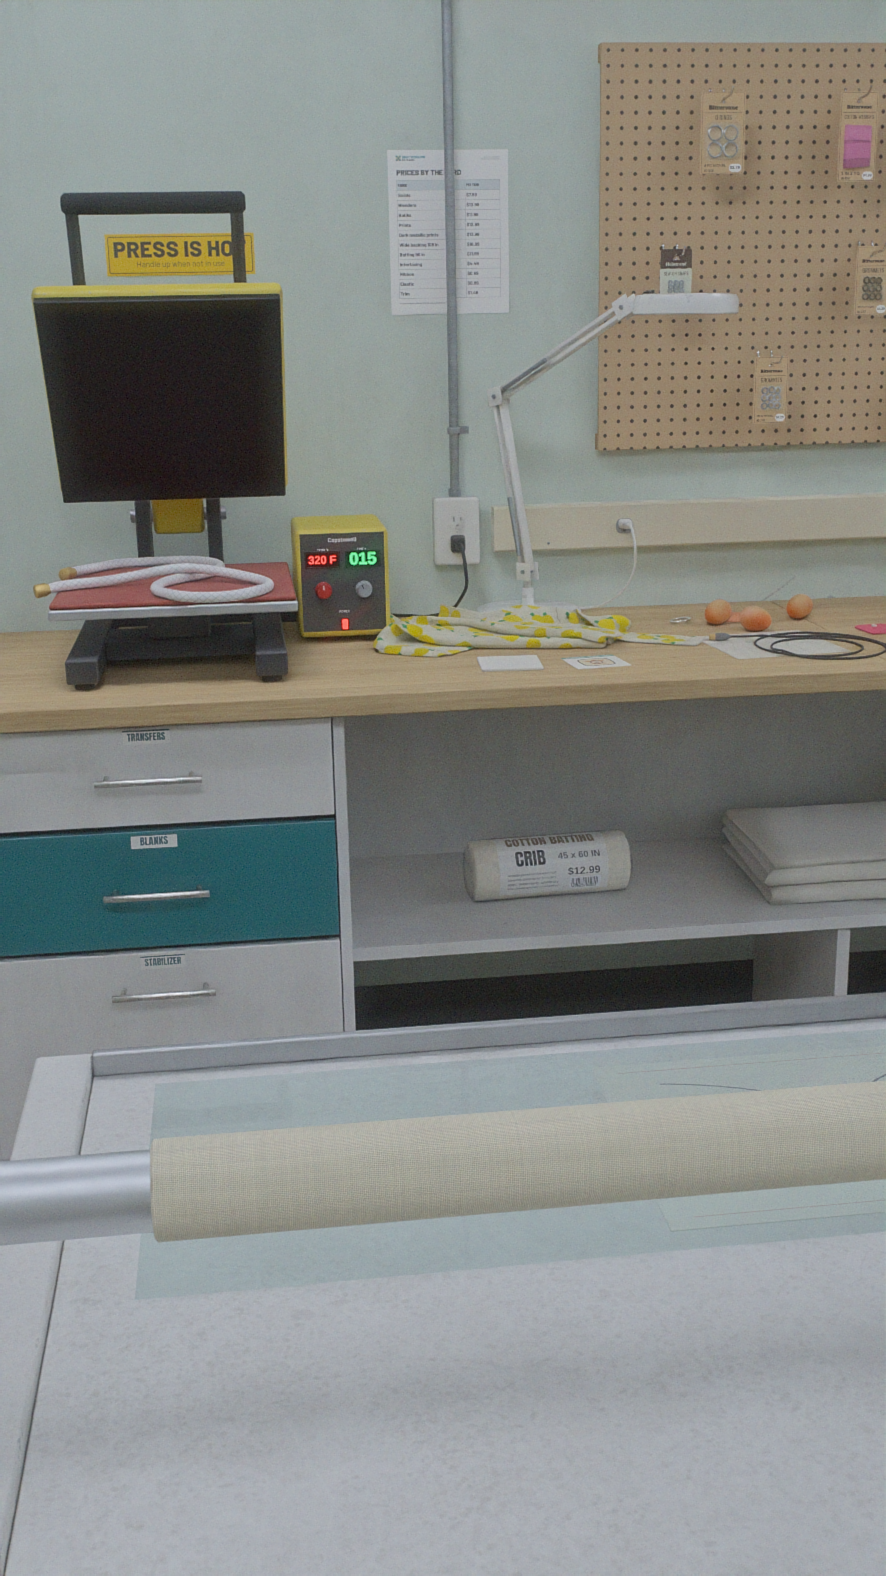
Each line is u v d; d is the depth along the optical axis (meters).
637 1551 0.833
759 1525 0.850
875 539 3.141
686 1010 1.430
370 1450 0.912
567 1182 0.743
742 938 3.345
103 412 2.618
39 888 2.459
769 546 3.117
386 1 2.759
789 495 3.092
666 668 2.549
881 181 2.922
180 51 2.739
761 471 3.073
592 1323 1.023
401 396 2.947
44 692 2.467
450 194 2.836
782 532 3.073
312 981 2.560
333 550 2.750
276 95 2.777
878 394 3.031
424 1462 0.902
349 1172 0.732
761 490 3.084
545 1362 0.986
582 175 2.880
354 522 2.823
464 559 2.915
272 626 2.694
